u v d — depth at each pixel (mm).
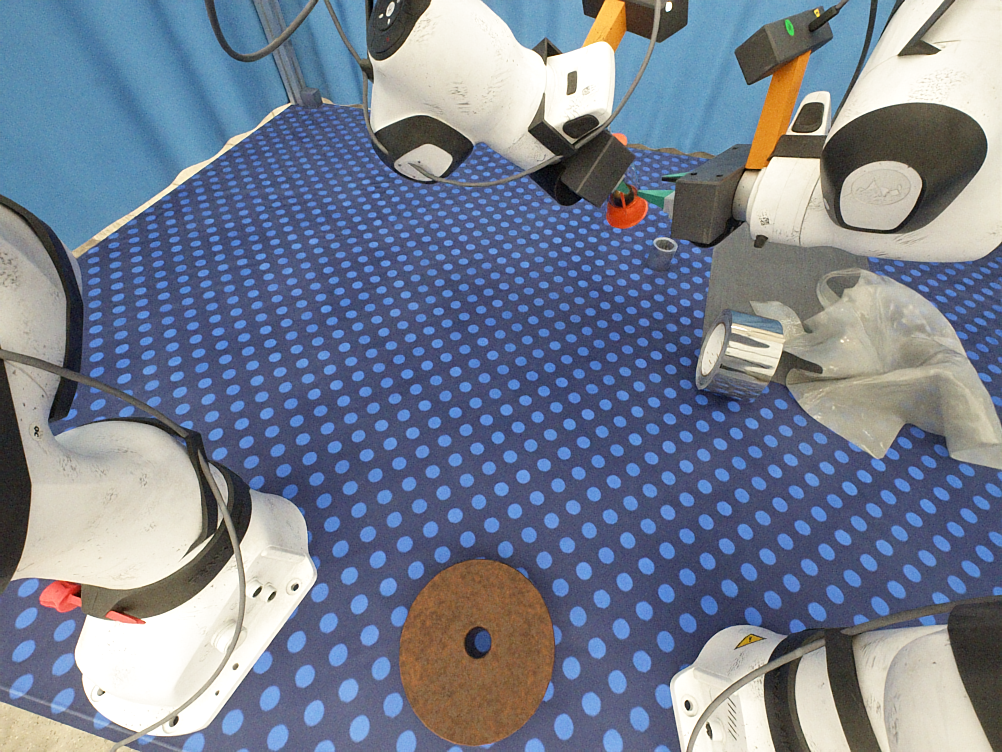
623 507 508
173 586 327
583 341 667
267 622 417
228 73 967
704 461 548
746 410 598
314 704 388
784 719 291
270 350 637
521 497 511
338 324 673
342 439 551
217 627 370
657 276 768
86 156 747
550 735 380
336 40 1054
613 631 430
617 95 989
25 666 400
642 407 595
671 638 428
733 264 794
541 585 453
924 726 133
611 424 577
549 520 496
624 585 456
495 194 918
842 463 552
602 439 563
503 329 678
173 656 345
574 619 435
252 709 385
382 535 480
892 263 811
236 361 622
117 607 319
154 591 321
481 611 405
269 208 859
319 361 627
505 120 367
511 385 611
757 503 516
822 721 263
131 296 696
